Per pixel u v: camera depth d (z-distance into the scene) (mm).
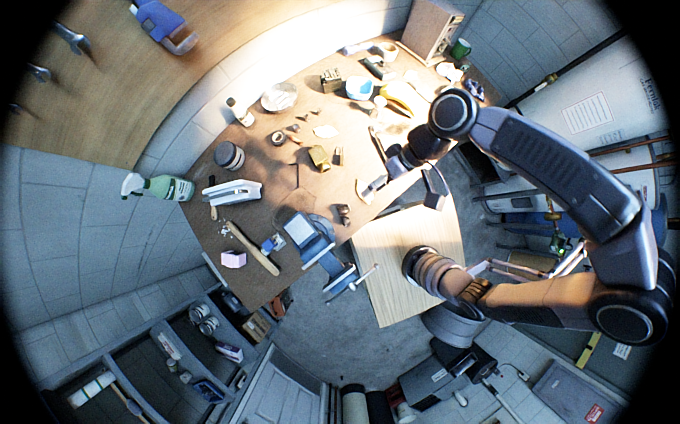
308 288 1358
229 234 469
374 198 461
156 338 470
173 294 839
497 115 77
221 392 457
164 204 469
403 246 626
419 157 168
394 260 627
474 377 800
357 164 460
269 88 419
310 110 458
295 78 456
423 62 436
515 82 547
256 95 441
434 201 170
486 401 602
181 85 215
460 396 812
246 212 467
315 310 1361
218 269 472
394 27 423
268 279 470
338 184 462
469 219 1326
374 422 925
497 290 206
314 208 464
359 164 460
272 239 404
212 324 783
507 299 161
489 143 92
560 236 513
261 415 629
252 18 183
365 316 1356
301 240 373
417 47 400
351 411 992
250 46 263
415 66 448
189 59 177
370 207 462
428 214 622
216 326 811
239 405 583
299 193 463
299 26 280
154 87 162
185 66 184
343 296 1355
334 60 453
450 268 404
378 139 438
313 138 460
